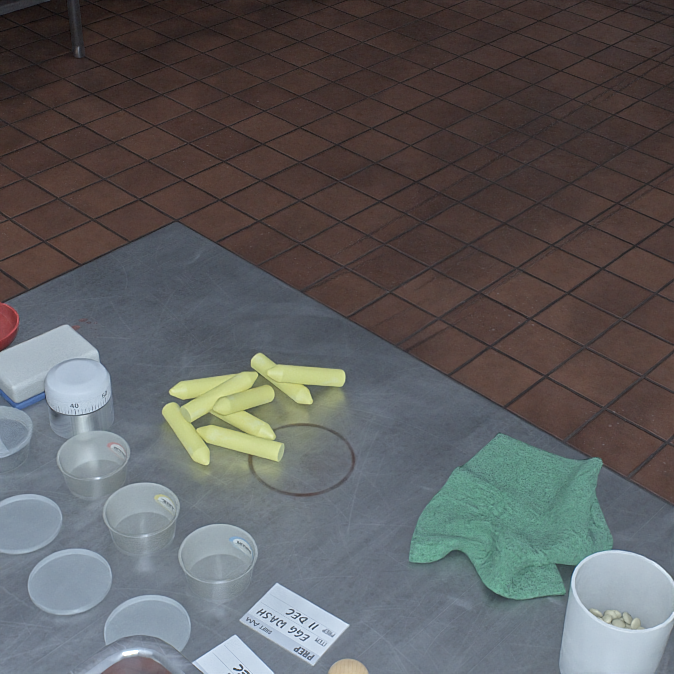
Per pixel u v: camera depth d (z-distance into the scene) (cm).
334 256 308.1
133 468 110.5
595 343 280.3
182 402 118.4
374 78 397.3
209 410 113.7
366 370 123.3
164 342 126.3
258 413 117.3
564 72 405.0
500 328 284.2
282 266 303.7
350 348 126.2
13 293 291.0
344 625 96.0
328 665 93.0
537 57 414.7
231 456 112.2
